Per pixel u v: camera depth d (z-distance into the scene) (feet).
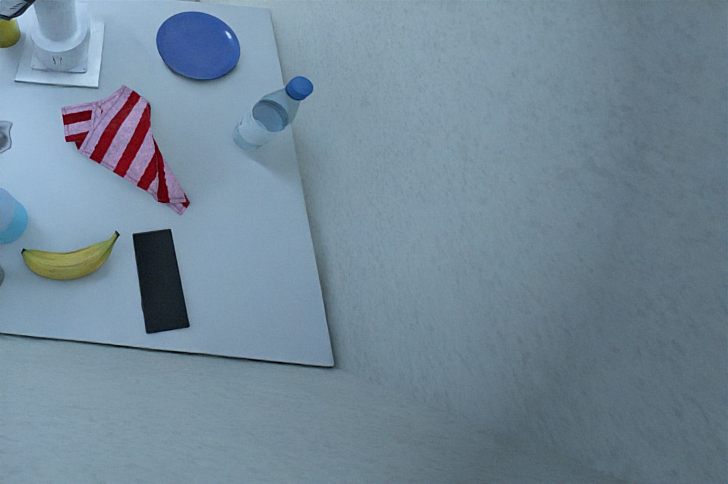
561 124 0.974
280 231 1.997
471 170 1.205
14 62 2.514
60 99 2.376
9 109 2.328
